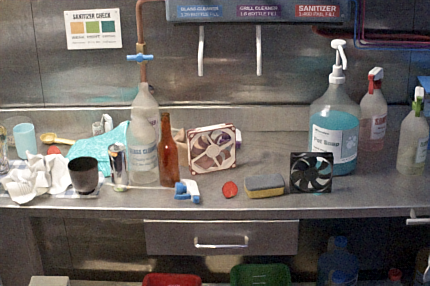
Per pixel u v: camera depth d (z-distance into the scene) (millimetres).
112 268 2490
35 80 2119
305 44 2029
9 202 1810
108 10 1991
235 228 1792
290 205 1772
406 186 1834
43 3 1989
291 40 2025
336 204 1768
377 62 2048
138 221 2376
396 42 1965
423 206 1744
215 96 2126
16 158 2035
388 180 1866
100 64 2085
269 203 1784
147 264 2473
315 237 2385
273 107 2111
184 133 1982
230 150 2049
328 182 1811
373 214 1760
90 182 1804
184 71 2088
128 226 2389
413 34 1975
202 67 1885
